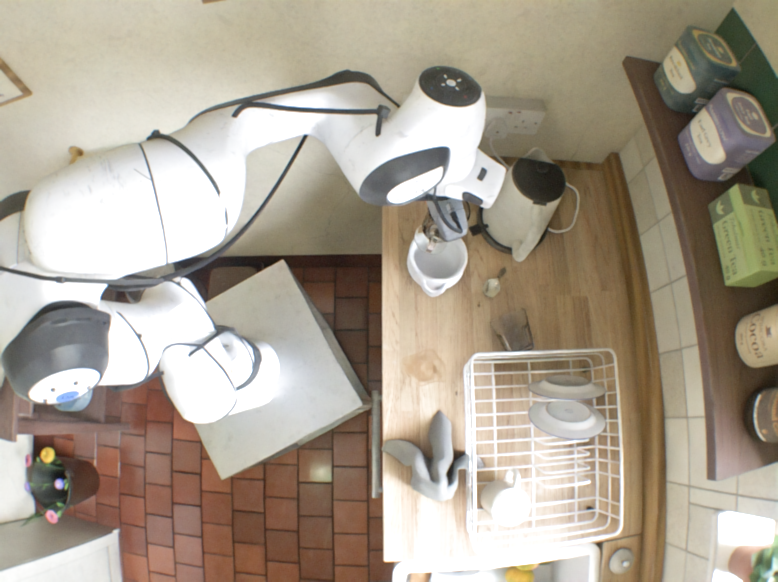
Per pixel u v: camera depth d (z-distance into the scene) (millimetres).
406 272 968
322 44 695
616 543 790
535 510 819
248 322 981
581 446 857
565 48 683
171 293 596
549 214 838
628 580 761
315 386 941
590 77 751
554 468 845
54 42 567
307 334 974
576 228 1004
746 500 519
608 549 787
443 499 742
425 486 746
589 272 971
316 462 1693
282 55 715
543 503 823
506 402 887
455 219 586
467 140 442
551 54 703
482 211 998
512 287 960
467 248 986
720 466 424
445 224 563
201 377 571
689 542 650
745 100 439
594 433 718
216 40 658
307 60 733
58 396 280
